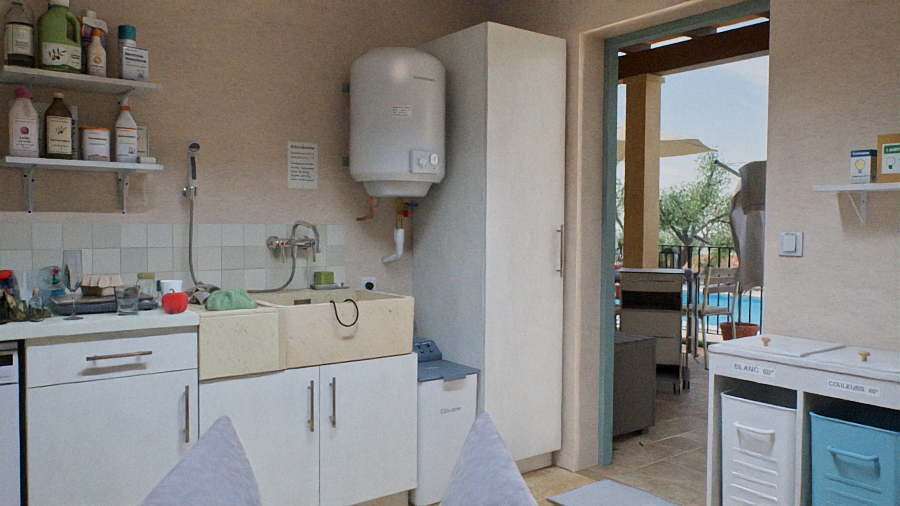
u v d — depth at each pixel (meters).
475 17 3.764
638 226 5.549
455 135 3.247
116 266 2.727
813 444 2.102
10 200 2.512
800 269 2.483
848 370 1.994
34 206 2.558
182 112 2.862
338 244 3.307
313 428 2.567
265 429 2.493
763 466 2.228
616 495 3.075
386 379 2.793
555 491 3.134
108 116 2.696
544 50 3.257
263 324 2.462
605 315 3.434
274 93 3.097
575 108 3.334
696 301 4.884
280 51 3.107
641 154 5.514
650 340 3.963
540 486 3.193
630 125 5.596
